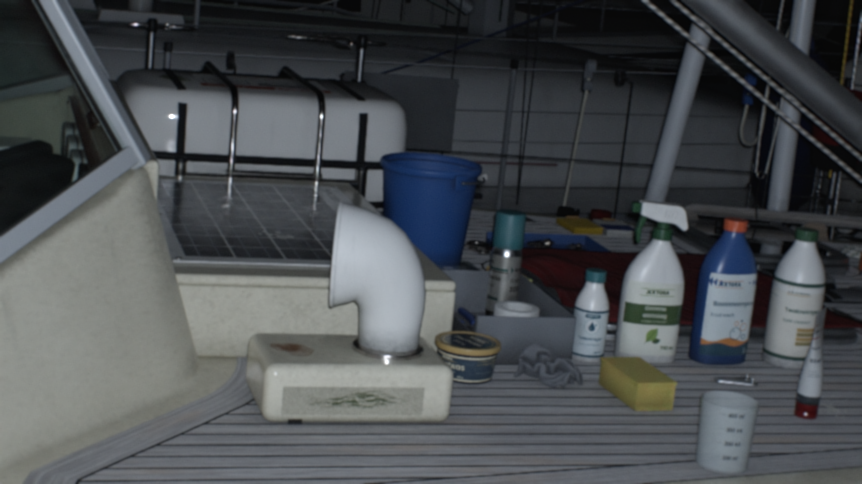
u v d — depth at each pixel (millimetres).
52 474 1878
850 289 3200
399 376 2151
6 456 1907
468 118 6675
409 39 7180
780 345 2637
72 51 2182
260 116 3206
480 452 2094
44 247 2023
